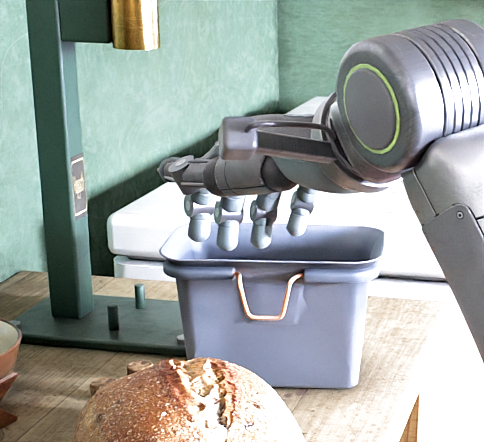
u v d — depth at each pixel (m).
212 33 2.048
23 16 1.379
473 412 1.420
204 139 2.044
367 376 1.115
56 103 1.143
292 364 1.066
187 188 0.751
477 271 0.571
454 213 0.570
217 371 0.861
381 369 1.133
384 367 1.139
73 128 1.165
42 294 1.325
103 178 1.634
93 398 0.881
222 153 0.578
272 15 2.409
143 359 1.142
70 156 1.162
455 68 0.573
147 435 0.793
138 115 1.743
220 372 0.858
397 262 1.376
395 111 0.564
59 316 1.214
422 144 0.568
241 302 1.041
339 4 2.420
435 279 1.397
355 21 2.426
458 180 0.566
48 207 1.178
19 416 1.006
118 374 1.103
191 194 0.793
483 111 0.587
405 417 1.079
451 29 0.593
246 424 0.817
